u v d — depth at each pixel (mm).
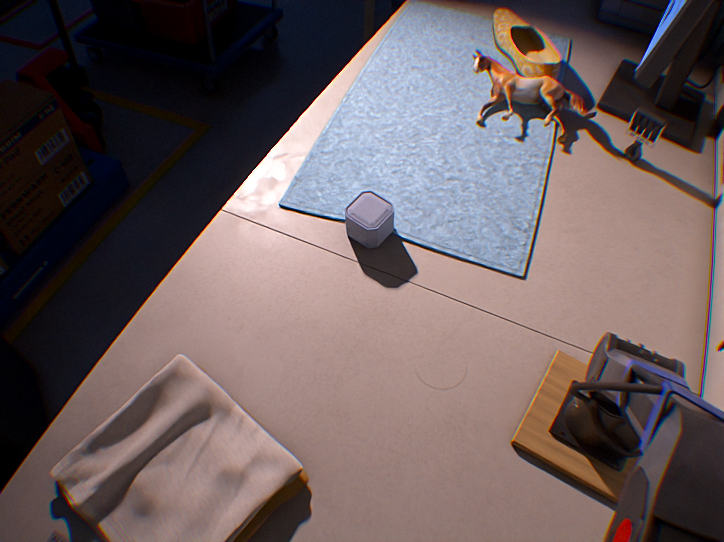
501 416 635
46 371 1634
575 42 1135
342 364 674
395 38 1109
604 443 587
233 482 564
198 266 759
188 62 2345
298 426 627
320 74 2563
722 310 681
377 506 574
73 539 541
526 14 1201
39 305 1779
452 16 1173
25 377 1497
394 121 943
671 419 313
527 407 642
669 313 722
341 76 1029
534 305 728
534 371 670
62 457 595
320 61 2630
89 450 581
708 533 242
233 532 531
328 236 794
